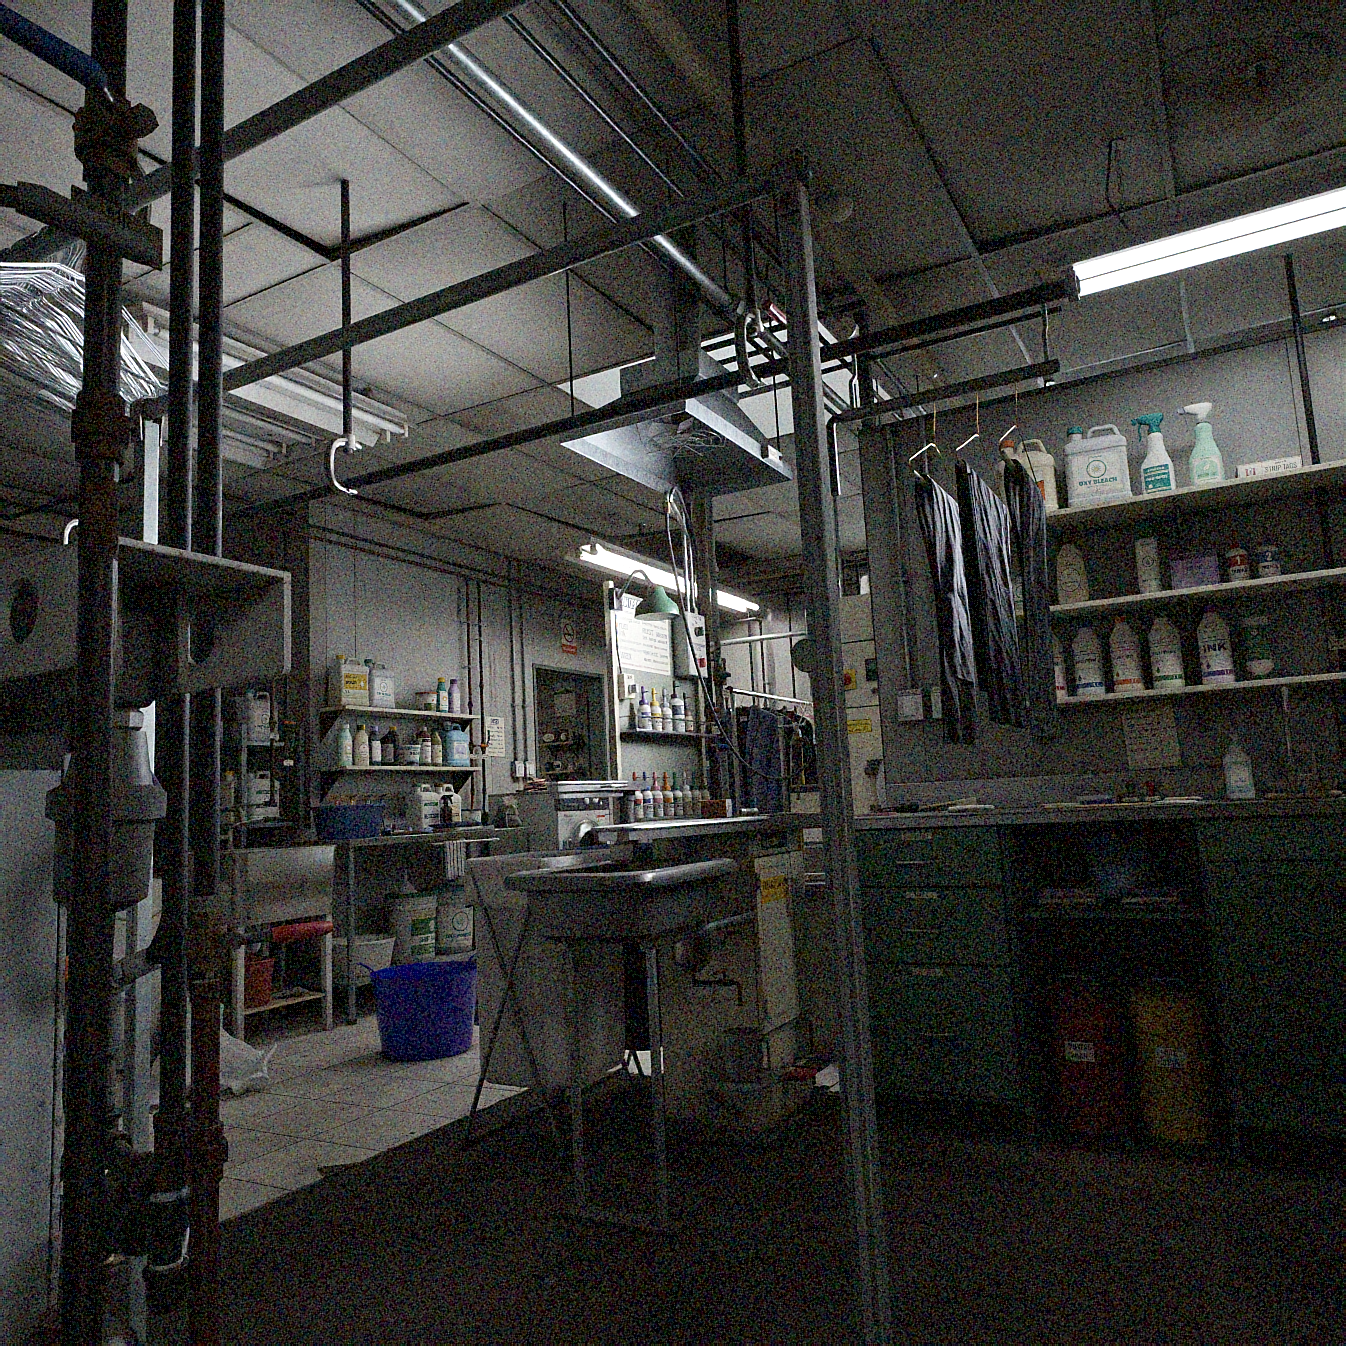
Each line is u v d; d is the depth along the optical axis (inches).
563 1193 102.65
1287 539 122.43
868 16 95.22
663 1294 80.33
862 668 218.87
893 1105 120.40
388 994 162.42
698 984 120.05
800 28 96.26
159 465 198.00
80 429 25.12
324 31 92.96
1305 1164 100.20
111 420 25.38
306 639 225.14
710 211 47.13
